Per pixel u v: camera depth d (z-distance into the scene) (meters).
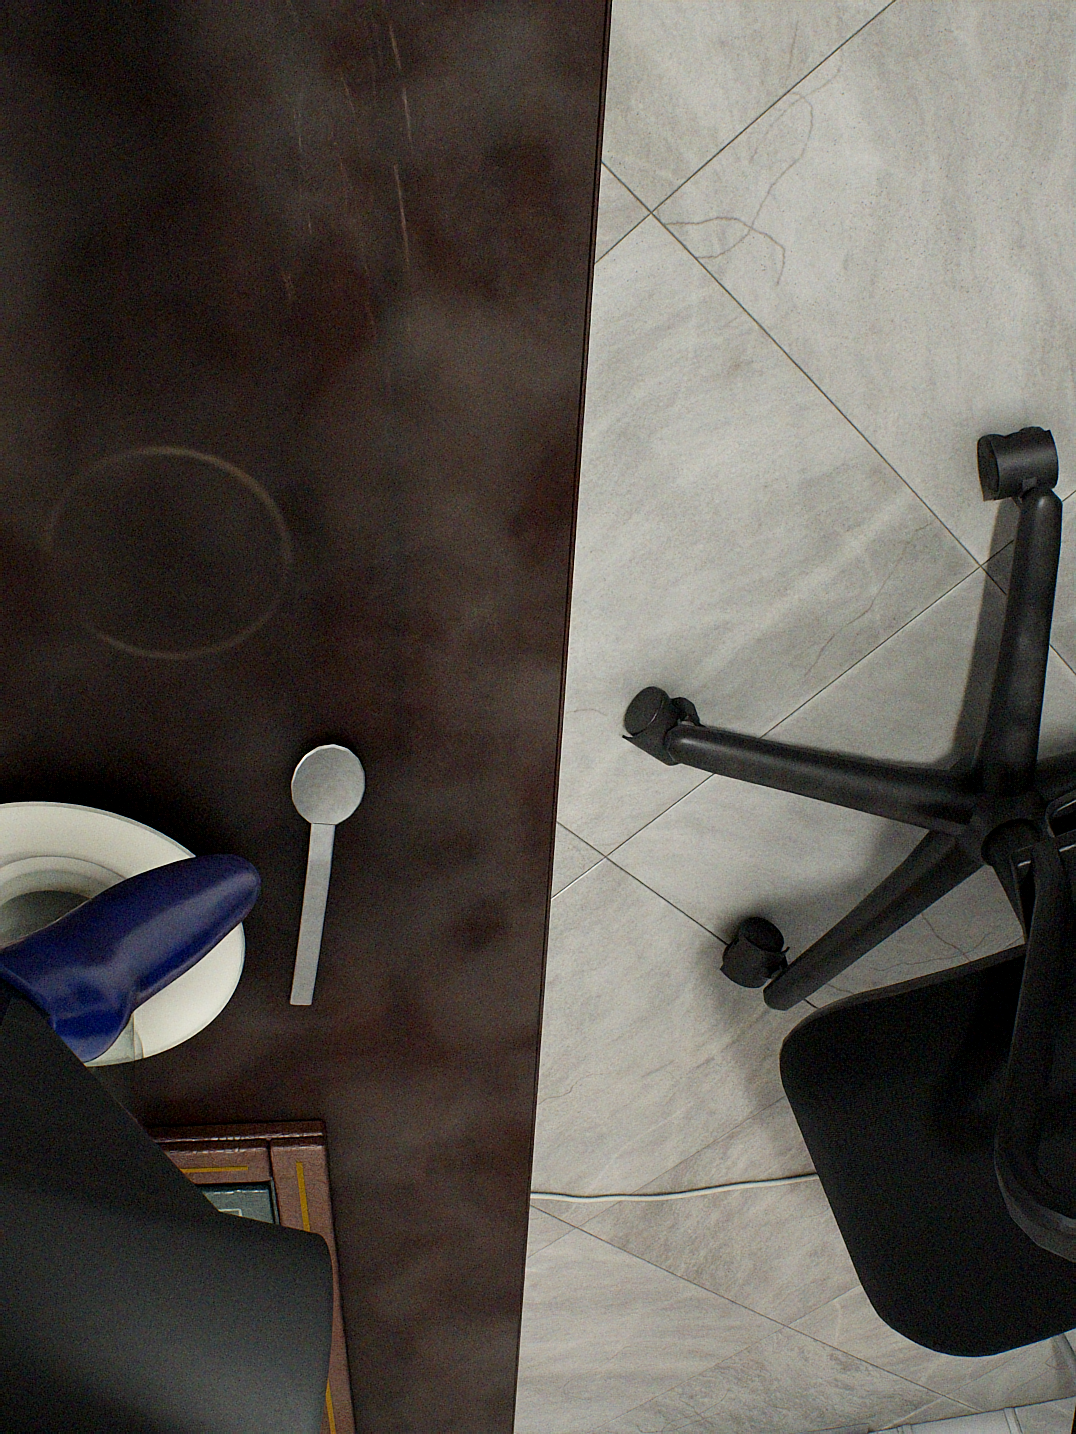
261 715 0.421
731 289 1.159
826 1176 1.105
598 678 1.373
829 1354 2.219
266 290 0.347
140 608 0.395
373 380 0.365
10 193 0.323
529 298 0.357
